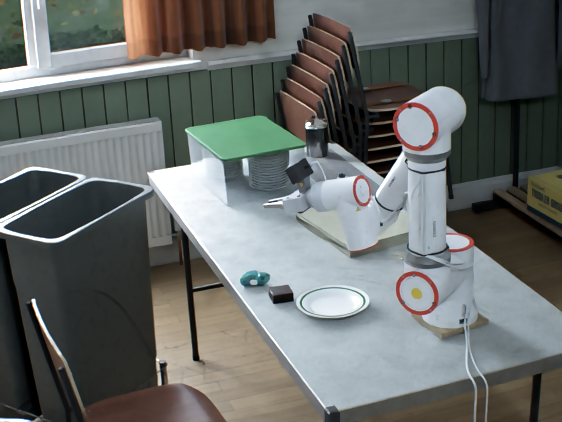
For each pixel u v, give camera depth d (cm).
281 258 327.8
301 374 263.1
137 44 462.8
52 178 372.4
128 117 479.3
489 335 276.1
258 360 419.3
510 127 549.2
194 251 510.6
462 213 548.6
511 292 298.4
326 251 331.1
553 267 483.2
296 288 308.1
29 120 464.1
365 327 284.1
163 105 482.9
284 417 380.1
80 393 337.1
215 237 345.3
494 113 543.0
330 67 448.6
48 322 328.7
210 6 468.7
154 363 370.7
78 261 324.2
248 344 431.7
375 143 465.4
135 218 346.3
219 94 490.0
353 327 284.5
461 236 279.3
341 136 475.2
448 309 276.6
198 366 416.9
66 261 319.6
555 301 451.8
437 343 273.9
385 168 467.7
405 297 265.5
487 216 543.3
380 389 254.6
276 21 488.1
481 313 287.8
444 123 247.3
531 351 266.9
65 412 309.3
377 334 280.2
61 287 321.3
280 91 474.5
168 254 506.6
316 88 450.5
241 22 471.8
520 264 488.2
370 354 270.6
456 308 276.5
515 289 300.0
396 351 271.3
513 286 301.8
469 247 272.6
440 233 258.9
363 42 503.3
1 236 322.2
